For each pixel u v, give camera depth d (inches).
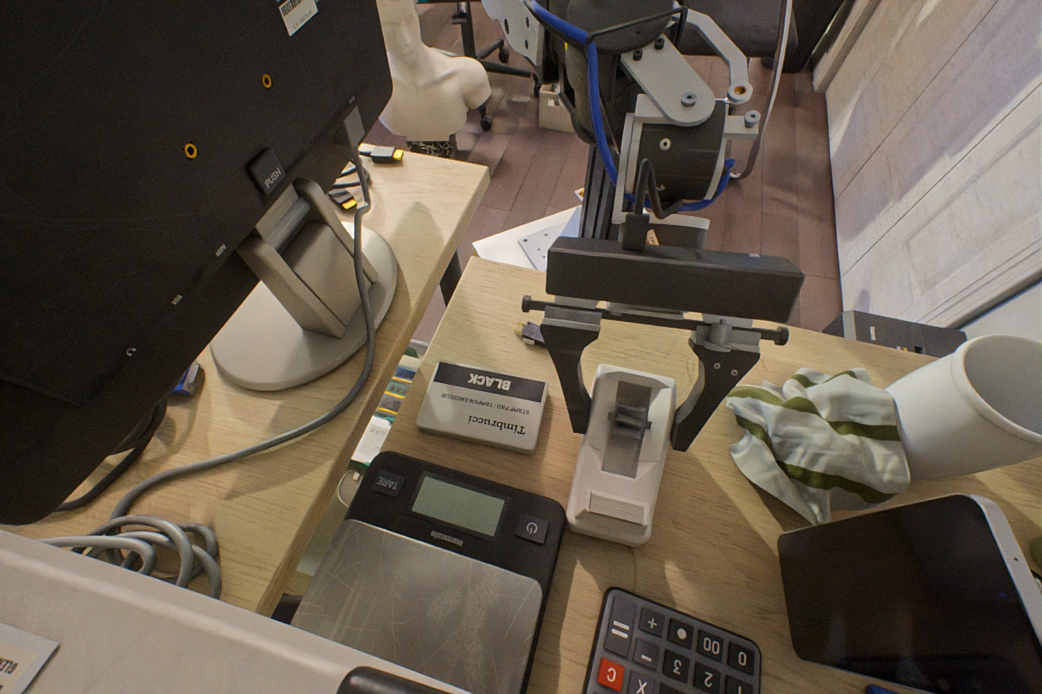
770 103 53.53
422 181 20.91
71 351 8.39
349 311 16.07
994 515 6.98
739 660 10.83
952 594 7.40
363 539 11.61
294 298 13.89
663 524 13.00
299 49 11.60
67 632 3.09
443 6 93.24
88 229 8.08
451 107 56.62
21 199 7.13
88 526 13.13
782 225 59.79
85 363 8.69
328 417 14.54
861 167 56.47
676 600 12.00
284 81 11.40
